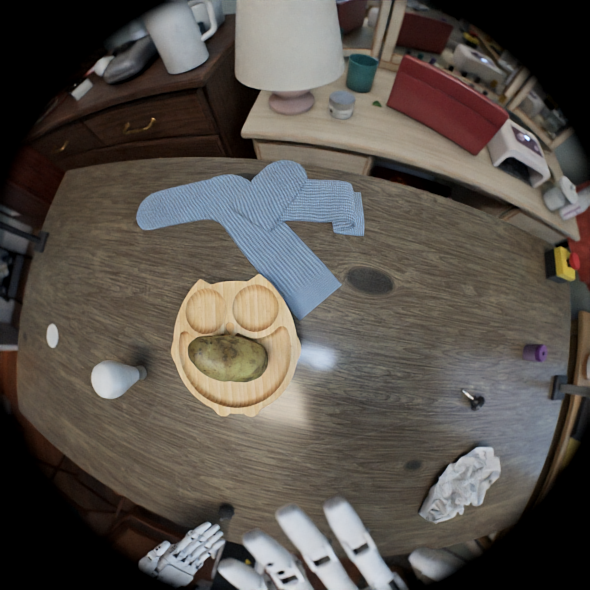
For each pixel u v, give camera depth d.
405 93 0.406
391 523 0.292
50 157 0.507
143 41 0.281
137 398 0.340
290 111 0.459
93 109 0.335
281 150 0.532
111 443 0.322
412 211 0.387
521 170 0.442
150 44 0.296
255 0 0.180
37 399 0.331
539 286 0.359
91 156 0.552
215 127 0.474
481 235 0.379
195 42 0.265
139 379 0.326
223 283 0.317
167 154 0.575
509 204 0.503
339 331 0.355
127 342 0.356
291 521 0.068
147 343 0.356
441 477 0.292
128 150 0.544
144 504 0.299
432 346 0.348
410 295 0.362
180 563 0.185
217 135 0.503
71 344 0.356
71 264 0.385
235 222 0.384
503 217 0.544
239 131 0.589
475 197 0.685
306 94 0.457
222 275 0.373
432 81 0.341
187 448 0.325
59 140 0.430
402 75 0.365
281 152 0.540
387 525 0.291
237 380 0.264
